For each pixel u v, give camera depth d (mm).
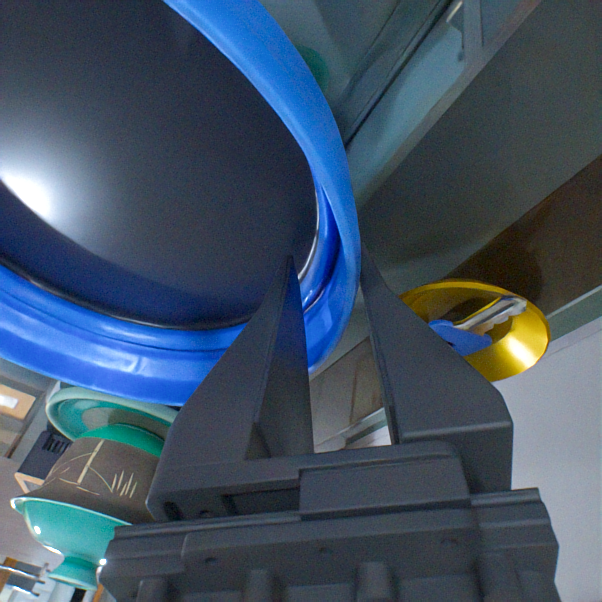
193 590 90
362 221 169
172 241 170
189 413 108
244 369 116
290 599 87
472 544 78
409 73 302
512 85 124
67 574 258
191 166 143
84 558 265
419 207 159
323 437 310
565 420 1275
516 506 83
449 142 140
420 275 183
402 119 268
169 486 93
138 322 218
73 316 214
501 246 164
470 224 160
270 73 90
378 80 335
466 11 179
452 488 82
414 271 182
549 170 140
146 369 216
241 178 144
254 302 191
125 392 209
